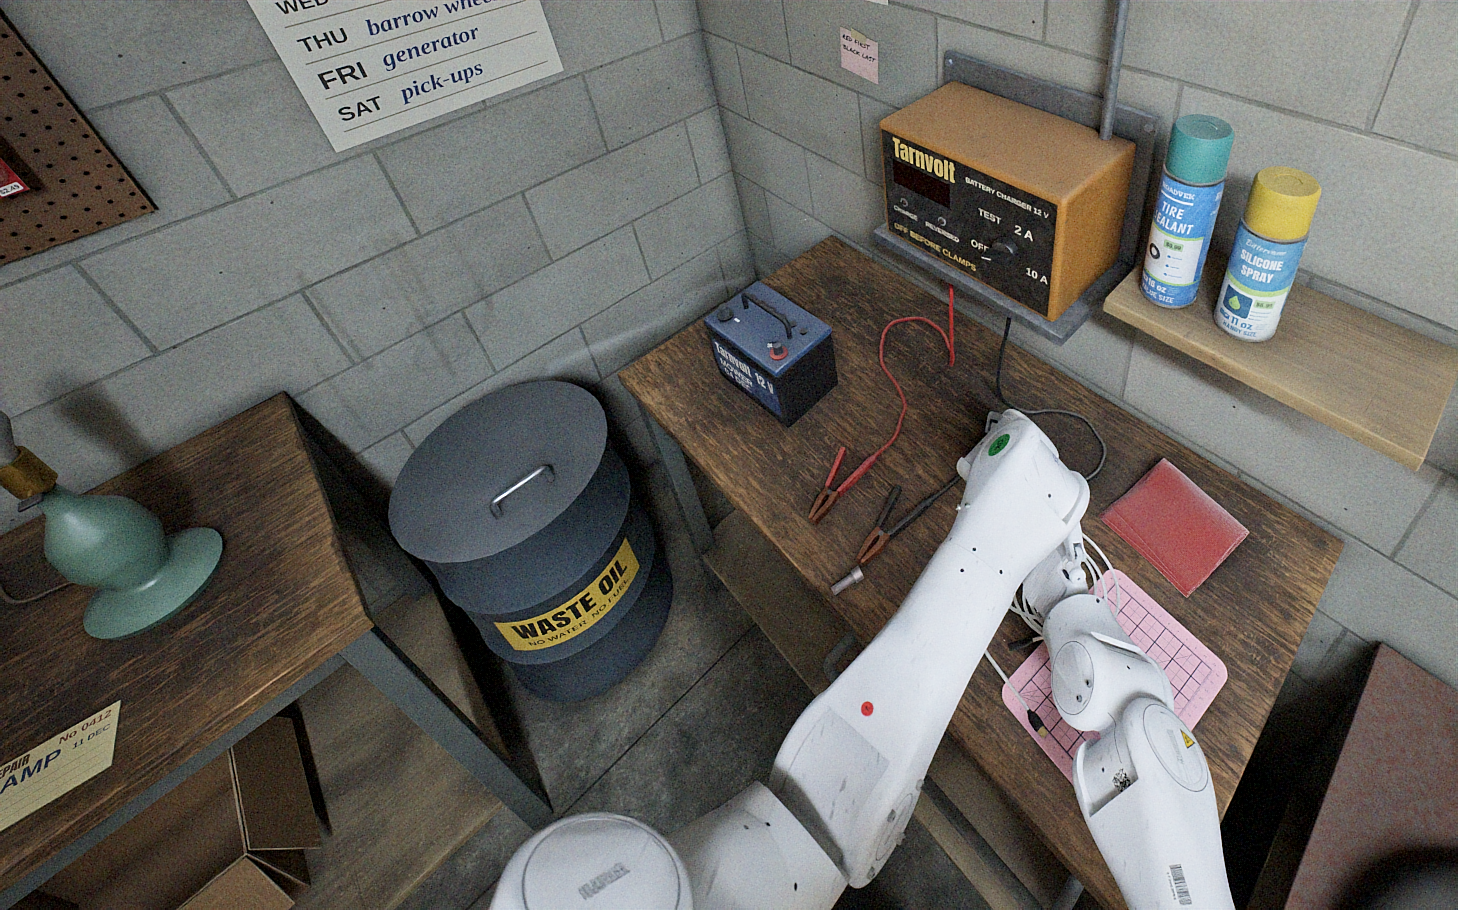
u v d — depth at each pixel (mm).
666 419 1254
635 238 1767
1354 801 891
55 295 1054
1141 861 554
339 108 1221
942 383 1282
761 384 1203
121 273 1098
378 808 1312
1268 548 1002
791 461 1168
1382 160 752
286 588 1003
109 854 1231
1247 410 1029
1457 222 728
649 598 1635
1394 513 932
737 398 1283
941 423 1211
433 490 1350
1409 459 685
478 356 1577
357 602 980
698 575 1812
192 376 1211
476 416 1492
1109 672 657
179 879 1244
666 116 1705
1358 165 772
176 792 1276
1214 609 941
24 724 880
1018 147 945
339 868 1245
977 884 1178
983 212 951
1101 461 1125
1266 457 1043
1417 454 679
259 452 1201
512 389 1549
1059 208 849
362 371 1409
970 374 1295
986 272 1004
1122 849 570
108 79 1013
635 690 1604
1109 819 589
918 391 1271
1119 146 931
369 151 1281
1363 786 903
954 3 1083
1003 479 679
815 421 1231
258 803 1192
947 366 1314
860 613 964
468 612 1397
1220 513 1029
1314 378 760
